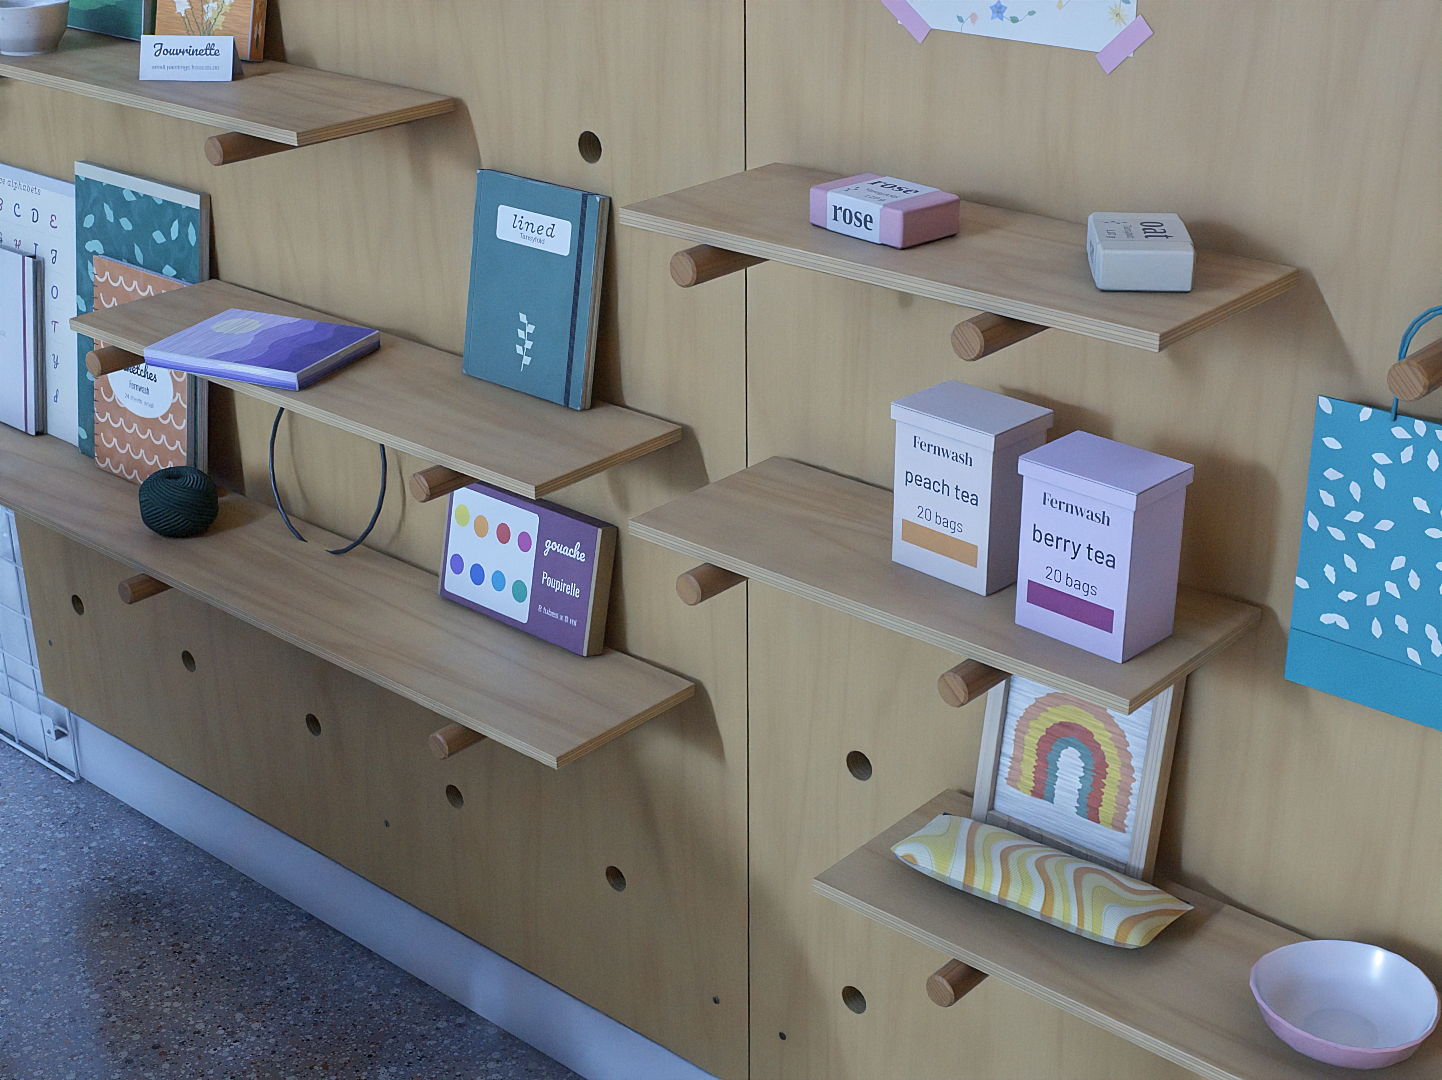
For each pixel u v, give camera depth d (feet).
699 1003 6.455
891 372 5.119
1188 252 4.057
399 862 7.369
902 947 5.753
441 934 7.655
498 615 6.262
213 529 6.949
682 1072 6.920
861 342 5.153
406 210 6.183
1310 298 4.295
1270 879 4.835
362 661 6.064
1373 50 4.037
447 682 5.940
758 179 4.944
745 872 6.104
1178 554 4.374
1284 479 4.472
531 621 6.171
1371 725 4.521
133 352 6.335
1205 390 4.534
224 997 7.770
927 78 4.766
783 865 5.980
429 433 5.587
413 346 6.253
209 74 6.042
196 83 6.019
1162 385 4.604
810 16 4.936
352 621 6.305
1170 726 4.800
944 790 5.373
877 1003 5.897
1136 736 4.875
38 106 7.384
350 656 6.093
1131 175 4.487
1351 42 4.061
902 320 5.043
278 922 8.213
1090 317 3.962
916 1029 5.821
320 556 6.742
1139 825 4.887
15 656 9.206
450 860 7.143
